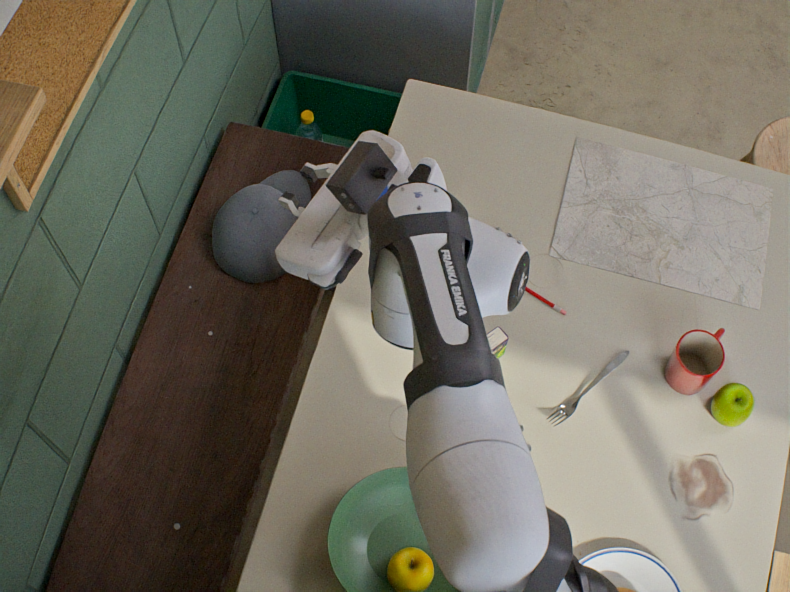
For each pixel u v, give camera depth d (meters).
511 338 1.695
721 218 1.793
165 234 2.071
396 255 0.985
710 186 1.822
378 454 1.610
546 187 1.818
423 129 1.868
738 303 1.722
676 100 2.807
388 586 1.512
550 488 1.588
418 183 1.033
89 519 1.845
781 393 1.655
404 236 0.982
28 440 1.634
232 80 2.232
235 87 2.267
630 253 1.761
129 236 1.878
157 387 1.960
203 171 2.206
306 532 1.556
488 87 2.814
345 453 1.610
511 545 0.800
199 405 1.945
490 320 1.709
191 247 2.089
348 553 1.516
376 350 1.685
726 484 1.589
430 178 1.173
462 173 1.829
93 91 1.561
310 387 1.657
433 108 1.888
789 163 2.197
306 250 1.183
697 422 1.634
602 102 2.798
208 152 2.205
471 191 1.813
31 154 1.378
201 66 2.015
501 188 1.816
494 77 2.829
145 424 1.927
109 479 1.880
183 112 1.987
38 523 1.744
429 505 0.848
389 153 1.220
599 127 1.875
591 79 2.832
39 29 1.298
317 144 2.196
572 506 1.575
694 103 2.804
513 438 0.880
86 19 1.427
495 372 0.901
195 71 1.989
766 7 2.971
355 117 2.633
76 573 1.800
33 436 1.651
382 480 1.542
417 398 0.904
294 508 1.572
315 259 1.174
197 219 2.117
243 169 2.169
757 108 2.803
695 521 1.564
